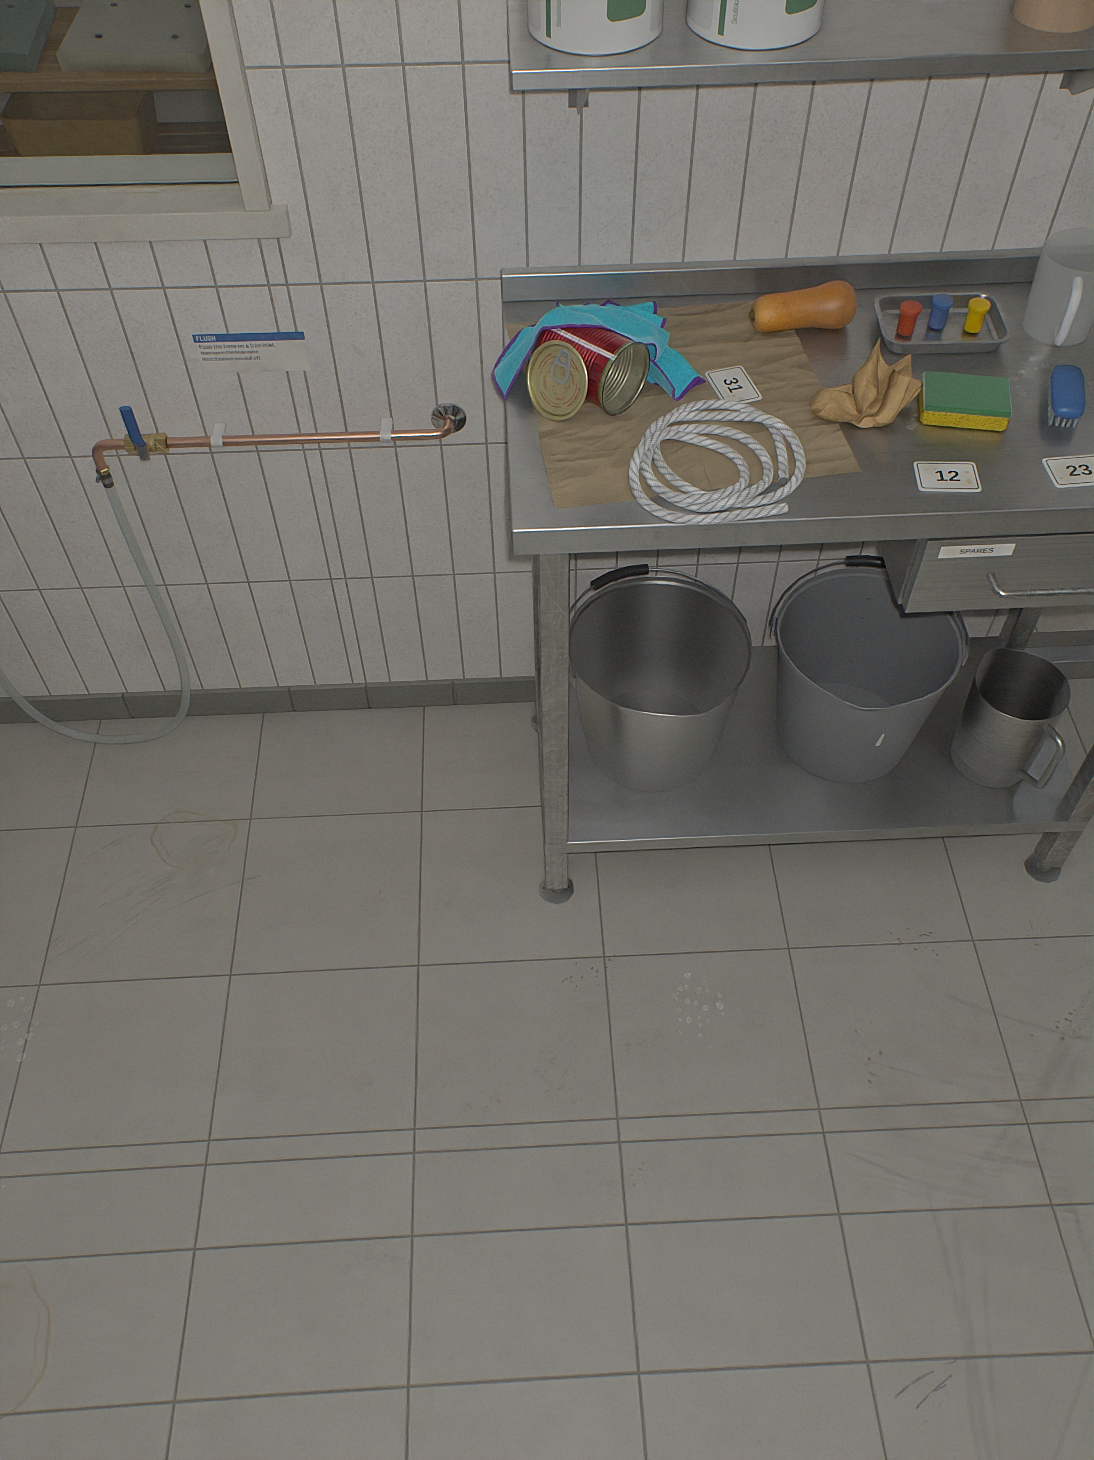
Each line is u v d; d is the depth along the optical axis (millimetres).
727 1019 1924
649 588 1956
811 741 1929
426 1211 1749
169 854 2118
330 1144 1808
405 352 1712
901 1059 1883
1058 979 1965
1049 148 1533
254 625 2126
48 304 1631
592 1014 1931
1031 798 1973
